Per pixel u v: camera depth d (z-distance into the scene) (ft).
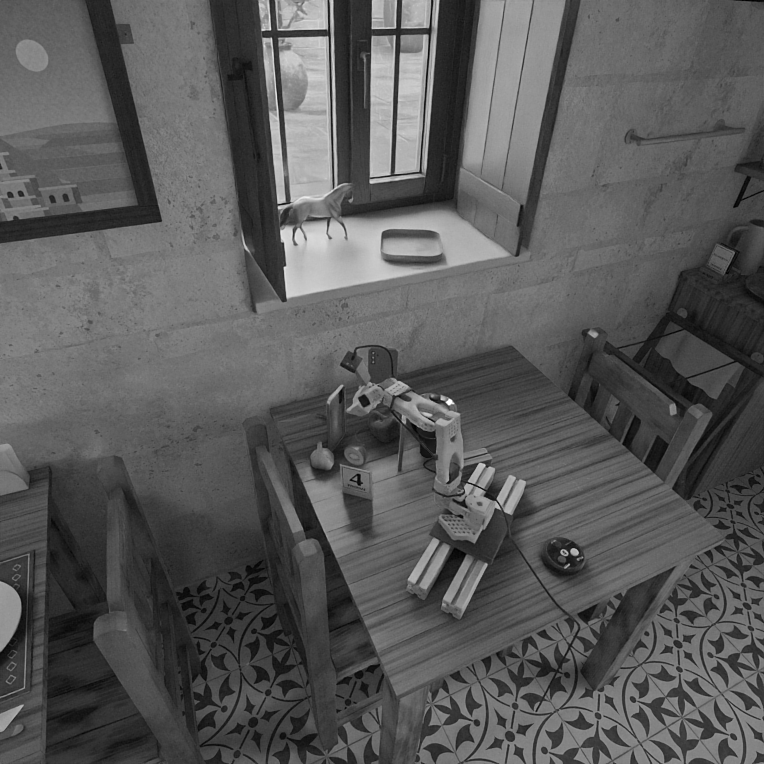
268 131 3.367
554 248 5.219
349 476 3.924
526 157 4.405
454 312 5.165
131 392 4.238
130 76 3.057
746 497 7.363
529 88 4.195
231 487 5.309
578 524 3.907
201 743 4.936
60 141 3.053
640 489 4.180
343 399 4.335
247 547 5.958
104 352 3.952
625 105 4.582
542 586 3.442
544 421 4.768
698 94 4.840
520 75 4.262
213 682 5.349
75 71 2.899
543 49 3.963
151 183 3.342
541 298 5.558
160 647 3.714
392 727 3.599
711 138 5.226
